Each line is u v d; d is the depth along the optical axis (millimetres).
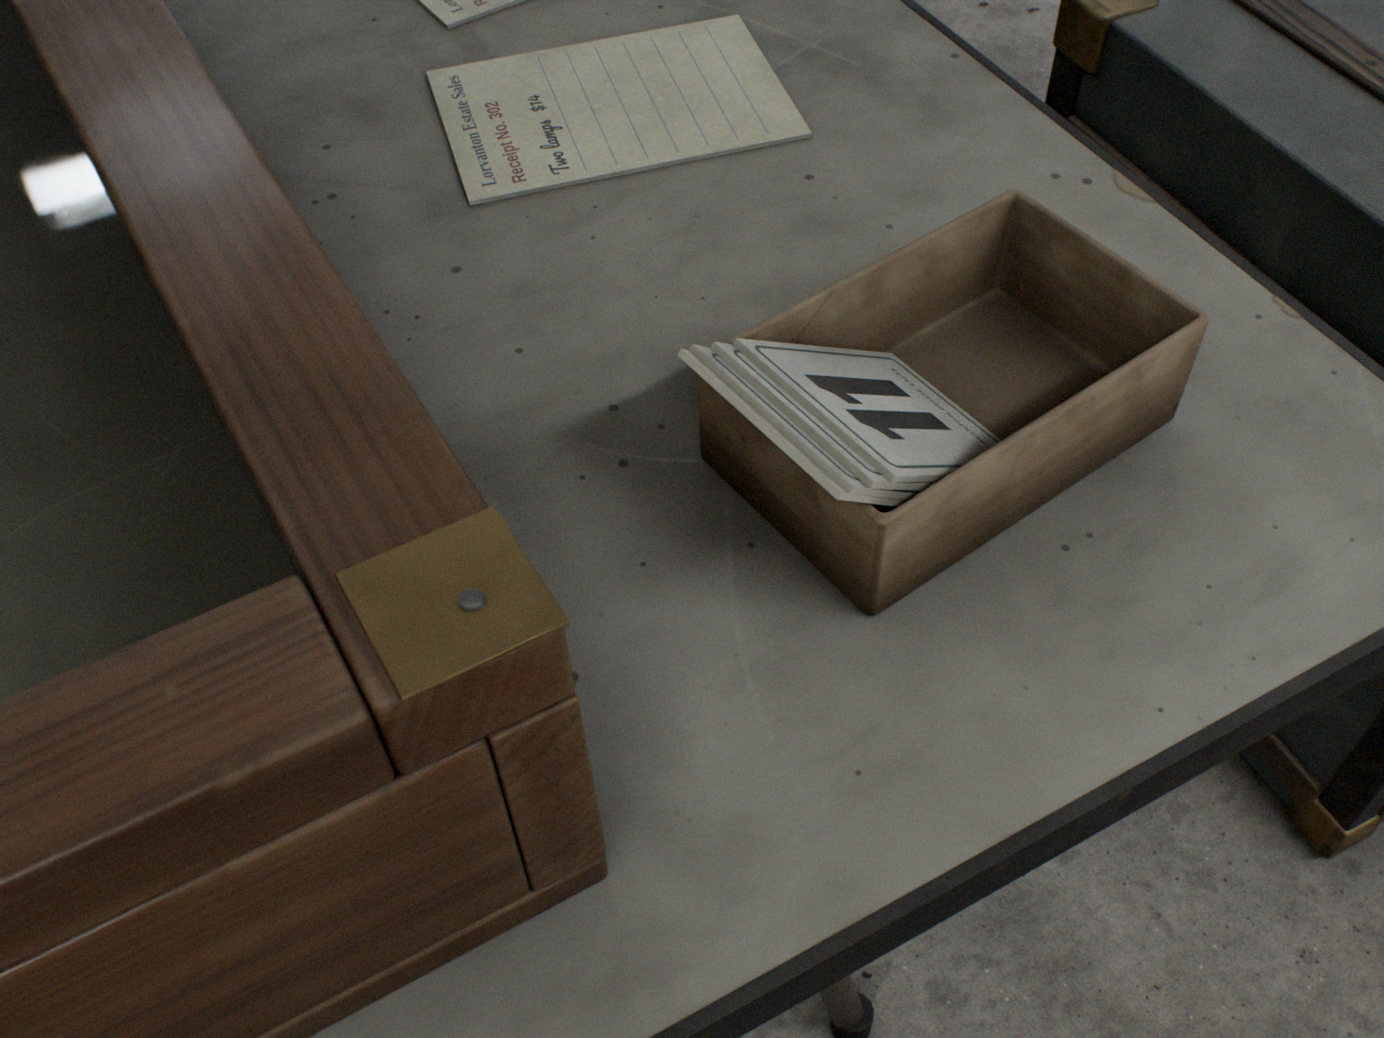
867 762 324
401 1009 289
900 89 502
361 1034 286
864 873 307
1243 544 364
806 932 298
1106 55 965
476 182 468
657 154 476
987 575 359
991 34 1876
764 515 370
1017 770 322
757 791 320
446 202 464
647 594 357
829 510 337
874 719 332
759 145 480
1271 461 383
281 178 474
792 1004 305
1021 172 469
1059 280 401
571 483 382
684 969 293
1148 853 1104
